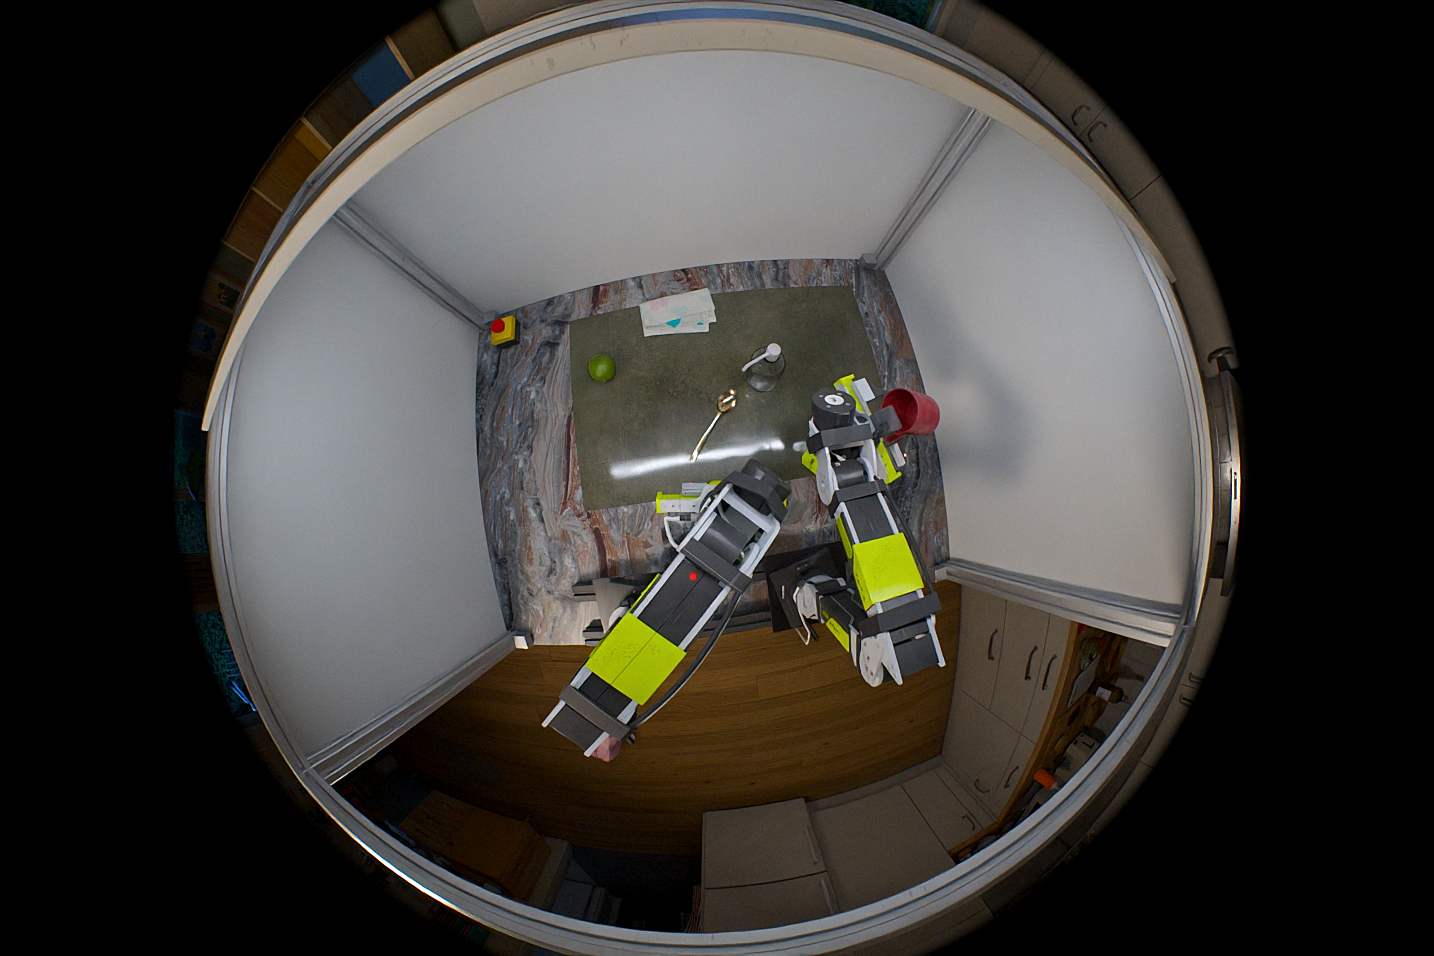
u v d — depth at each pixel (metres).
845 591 0.550
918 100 0.263
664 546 0.789
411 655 0.410
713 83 0.290
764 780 1.398
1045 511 0.435
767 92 0.310
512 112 0.256
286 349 0.198
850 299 0.836
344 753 0.131
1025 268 0.360
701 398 0.814
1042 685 0.708
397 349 0.495
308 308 0.229
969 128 0.267
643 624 0.305
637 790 1.390
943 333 0.677
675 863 1.306
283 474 0.210
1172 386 0.116
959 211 0.459
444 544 0.613
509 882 0.589
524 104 0.249
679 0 0.108
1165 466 0.147
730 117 0.369
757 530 0.403
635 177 0.492
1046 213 0.248
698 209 0.618
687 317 0.825
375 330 0.419
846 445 0.444
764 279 0.841
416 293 0.534
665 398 0.814
